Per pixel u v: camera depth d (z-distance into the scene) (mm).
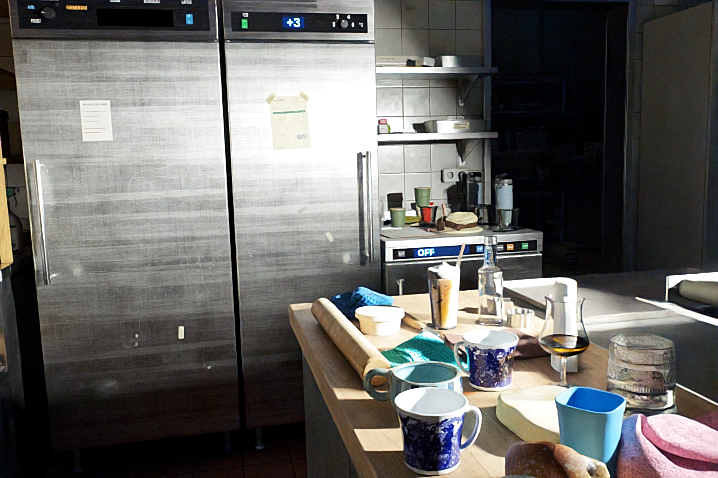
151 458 2745
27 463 2733
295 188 2592
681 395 947
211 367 2606
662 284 1701
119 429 2556
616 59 3739
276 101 2532
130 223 2468
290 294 2641
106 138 2411
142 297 2512
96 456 2779
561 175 5071
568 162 4853
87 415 2522
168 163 2472
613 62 3769
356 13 2563
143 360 2543
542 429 779
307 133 2574
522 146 5184
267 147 2547
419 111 3418
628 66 3640
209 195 2520
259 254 2593
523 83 5493
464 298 1612
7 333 2380
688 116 3334
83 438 2529
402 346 1142
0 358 2356
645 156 3686
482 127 3286
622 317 1349
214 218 2536
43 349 2455
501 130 5554
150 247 2495
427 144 3452
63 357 2475
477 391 986
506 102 5256
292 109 2549
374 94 2615
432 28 3377
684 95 3354
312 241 2634
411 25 3351
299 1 2508
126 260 2482
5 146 2626
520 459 623
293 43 2520
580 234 5117
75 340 2477
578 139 5056
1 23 2933
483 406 928
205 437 2937
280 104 2536
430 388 793
